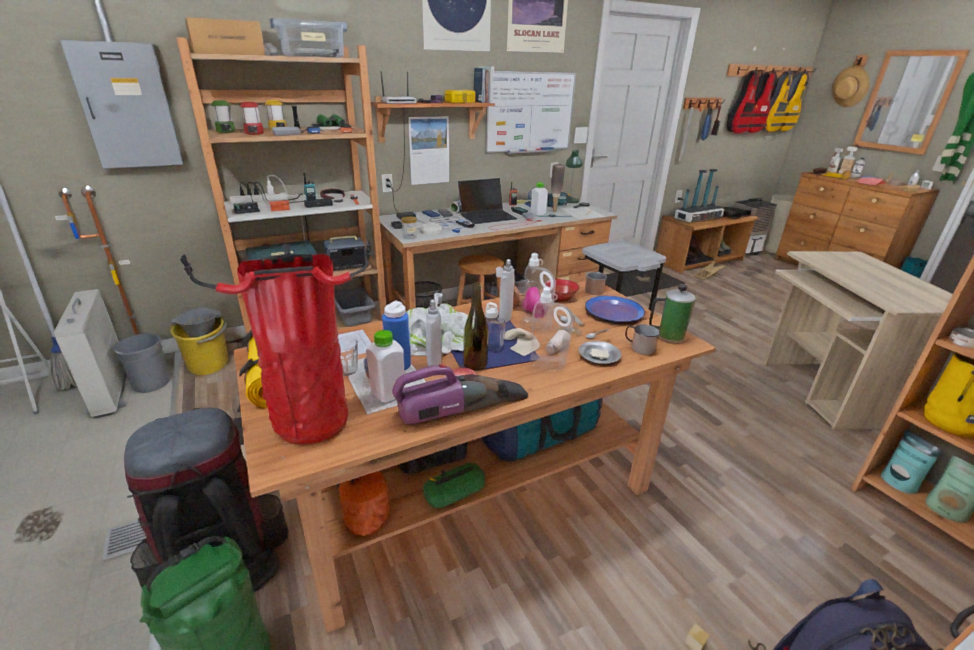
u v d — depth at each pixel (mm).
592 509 2085
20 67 2263
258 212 2642
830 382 2713
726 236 4971
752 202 4820
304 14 2669
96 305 2602
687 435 2523
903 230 4004
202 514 1572
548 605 1709
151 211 2738
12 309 2642
